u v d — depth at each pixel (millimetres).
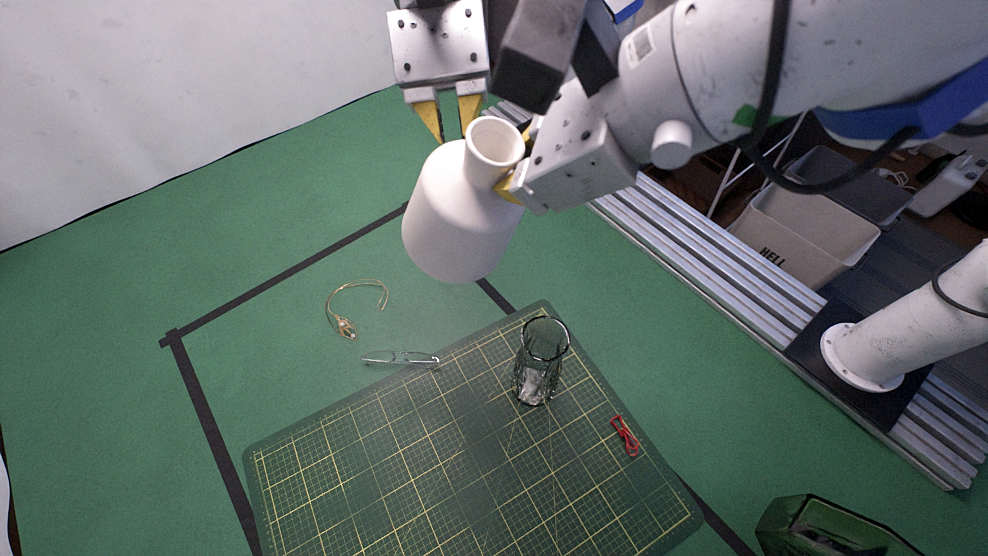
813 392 708
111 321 780
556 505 612
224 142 1013
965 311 495
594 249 874
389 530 595
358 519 602
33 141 789
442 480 631
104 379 719
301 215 925
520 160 296
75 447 659
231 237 891
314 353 746
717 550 585
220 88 930
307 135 1074
